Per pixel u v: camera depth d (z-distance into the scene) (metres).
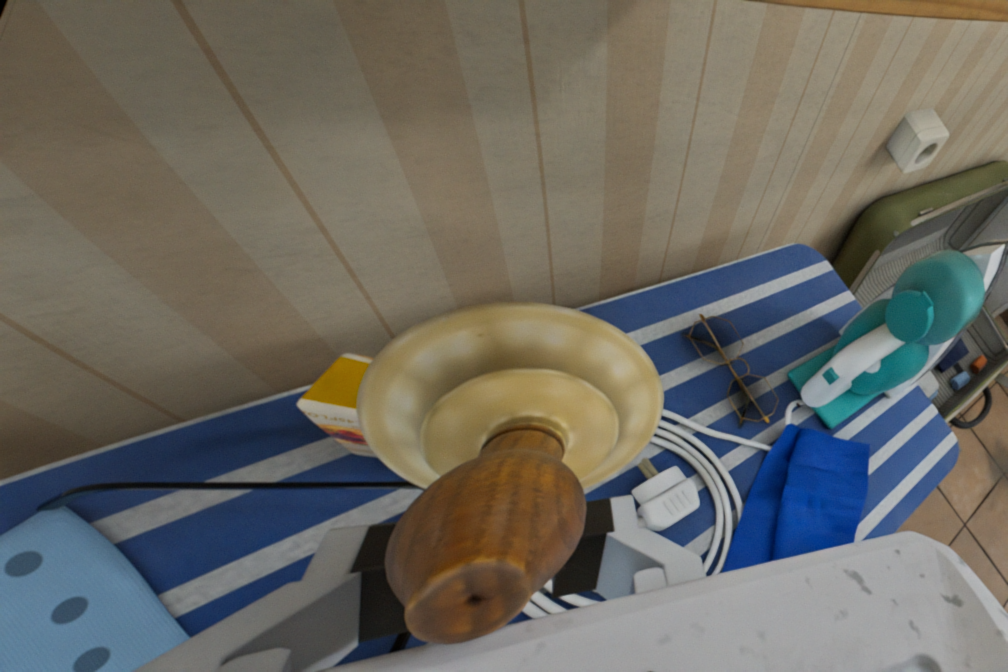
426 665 0.080
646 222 0.477
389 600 0.105
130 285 0.281
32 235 0.240
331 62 0.246
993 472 1.856
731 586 0.108
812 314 0.596
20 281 0.252
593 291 0.528
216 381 0.366
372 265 0.351
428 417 0.149
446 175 0.323
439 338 0.177
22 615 0.273
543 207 0.389
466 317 0.182
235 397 0.388
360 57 0.250
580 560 0.123
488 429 0.150
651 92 0.356
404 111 0.279
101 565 0.290
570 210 0.407
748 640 0.098
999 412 2.002
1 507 0.281
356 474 0.349
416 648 0.083
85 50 0.202
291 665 0.093
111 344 0.303
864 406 0.591
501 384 0.155
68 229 0.246
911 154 0.637
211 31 0.216
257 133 0.254
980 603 0.122
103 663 0.280
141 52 0.211
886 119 0.596
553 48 0.294
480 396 0.152
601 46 0.308
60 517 0.288
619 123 0.362
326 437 0.348
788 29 0.384
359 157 0.287
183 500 0.312
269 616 0.089
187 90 0.227
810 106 0.479
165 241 0.272
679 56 0.345
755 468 0.489
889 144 0.650
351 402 0.288
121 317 0.293
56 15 0.190
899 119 0.617
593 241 0.456
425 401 0.162
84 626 0.281
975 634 0.114
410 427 0.168
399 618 0.108
